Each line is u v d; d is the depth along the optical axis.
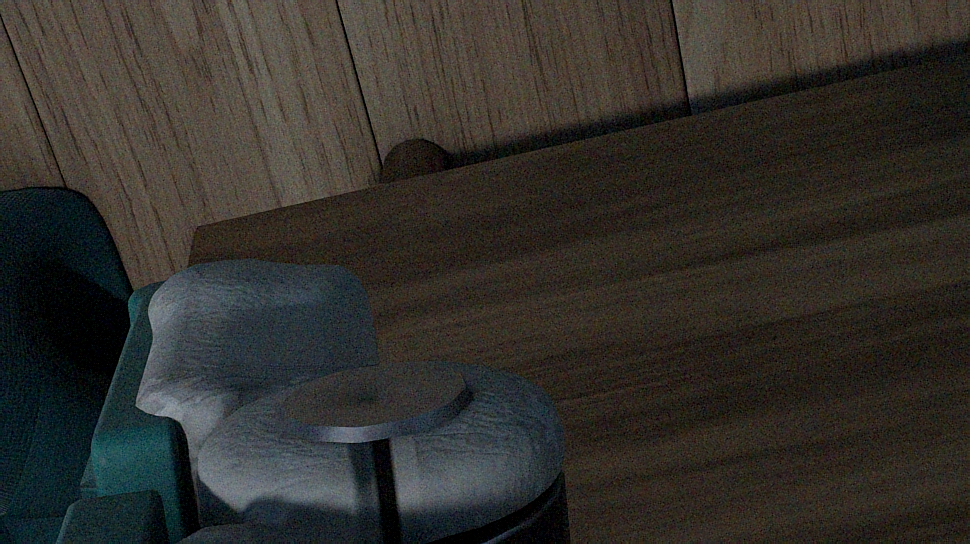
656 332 0.456
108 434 0.073
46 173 0.699
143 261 0.721
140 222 0.712
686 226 0.494
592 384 0.444
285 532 0.062
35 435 0.640
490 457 0.065
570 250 0.497
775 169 0.508
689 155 0.526
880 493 0.388
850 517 0.384
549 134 0.700
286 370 0.079
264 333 0.083
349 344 0.085
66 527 0.064
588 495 0.409
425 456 0.064
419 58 0.681
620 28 0.678
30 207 0.684
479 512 0.064
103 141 0.693
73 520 0.064
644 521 0.398
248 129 0.693
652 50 0.684
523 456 0.066
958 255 0.454
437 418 0.067
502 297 0.485
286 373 0.078
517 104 0.693
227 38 0.673
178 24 0.669
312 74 0.682
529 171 0.539
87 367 0.743
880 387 0.418
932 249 0.459
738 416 0.421
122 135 0.692
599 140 0.545
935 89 0.525
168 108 0.686
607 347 0.455
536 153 0.547
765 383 0.429
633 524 0.398
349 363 0.082
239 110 0.688
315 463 0.065
